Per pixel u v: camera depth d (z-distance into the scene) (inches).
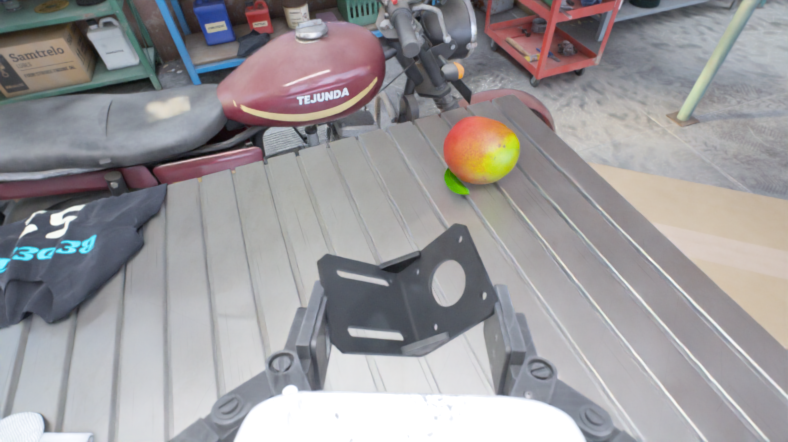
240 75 41.28
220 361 20.67
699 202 46.12
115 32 97.33
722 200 46.18
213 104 41.00
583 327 20.61
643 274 22.49
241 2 110.91
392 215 26.00
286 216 26.29
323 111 41.56
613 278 22.39
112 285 23.35
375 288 8.01
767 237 42.63
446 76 40.87
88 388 19.57
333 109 41.73
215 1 98.98
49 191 38.97
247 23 112.34
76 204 44.18
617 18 109.63
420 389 18.94
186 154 41.66
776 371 18.88
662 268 22.69
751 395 18.25
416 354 7.62
